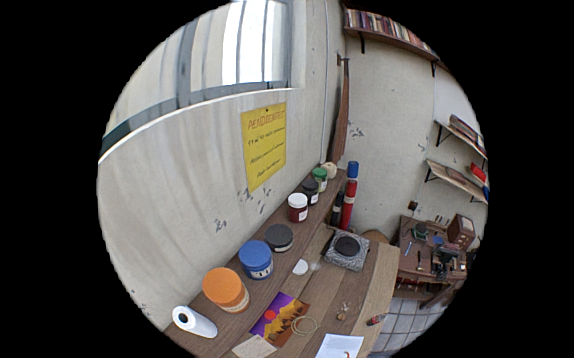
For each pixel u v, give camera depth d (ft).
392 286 2.549
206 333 0.723
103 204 0.354
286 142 1.943
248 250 1.352
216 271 1.086
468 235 2.523
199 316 0.780
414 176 3.835
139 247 0.629
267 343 1.761
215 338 0.807
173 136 0.750
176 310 0.671
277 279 1.400
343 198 4.394
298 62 1.751
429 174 3.528
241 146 1.308
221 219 1.325
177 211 0.907
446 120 2.565
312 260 3.243
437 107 2.568
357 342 1.671
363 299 2.436
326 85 2.498
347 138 4.329
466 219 2.920
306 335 1.932
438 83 2.153
